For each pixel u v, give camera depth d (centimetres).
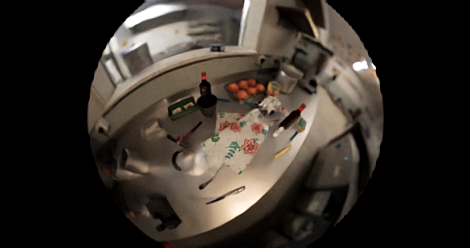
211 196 20.2
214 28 222.5
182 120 35.5
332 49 202.7
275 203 73.9
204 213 15.7
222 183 23.5
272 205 72.3
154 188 16.0
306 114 49.0
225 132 33.8
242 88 53.6
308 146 131.7
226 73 51.9
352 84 194.3
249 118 39.1
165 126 32.3
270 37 43.9
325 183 50.4
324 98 294.4
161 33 123.0
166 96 35.5
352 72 159.1
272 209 68.2
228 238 36.6
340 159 53.2
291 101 54.5
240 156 29.4
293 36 52.0
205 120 37.2
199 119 37.1
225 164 27.6
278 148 33.1
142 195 11.5
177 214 12.7
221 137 32.7
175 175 21.9
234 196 21.1
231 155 29.3
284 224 41.9
